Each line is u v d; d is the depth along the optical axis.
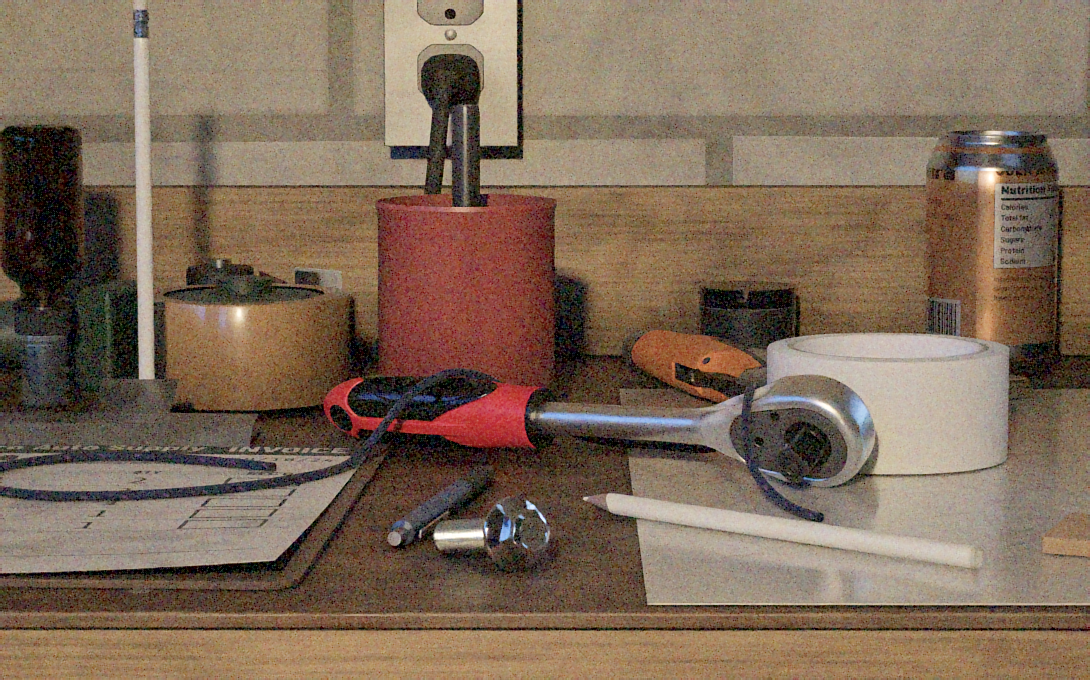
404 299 1.303
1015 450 1.247
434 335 1.297
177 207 1.556
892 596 0.952
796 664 0.937
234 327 1.340
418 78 1.533
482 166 1.578
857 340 1.264
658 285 1.560
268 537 1.022
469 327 1.294
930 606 0.943
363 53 1.571
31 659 0.939
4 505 1.102
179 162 1.579
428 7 1.528
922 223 1.555
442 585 0.976
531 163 1.577
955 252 1.464
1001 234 1.455
